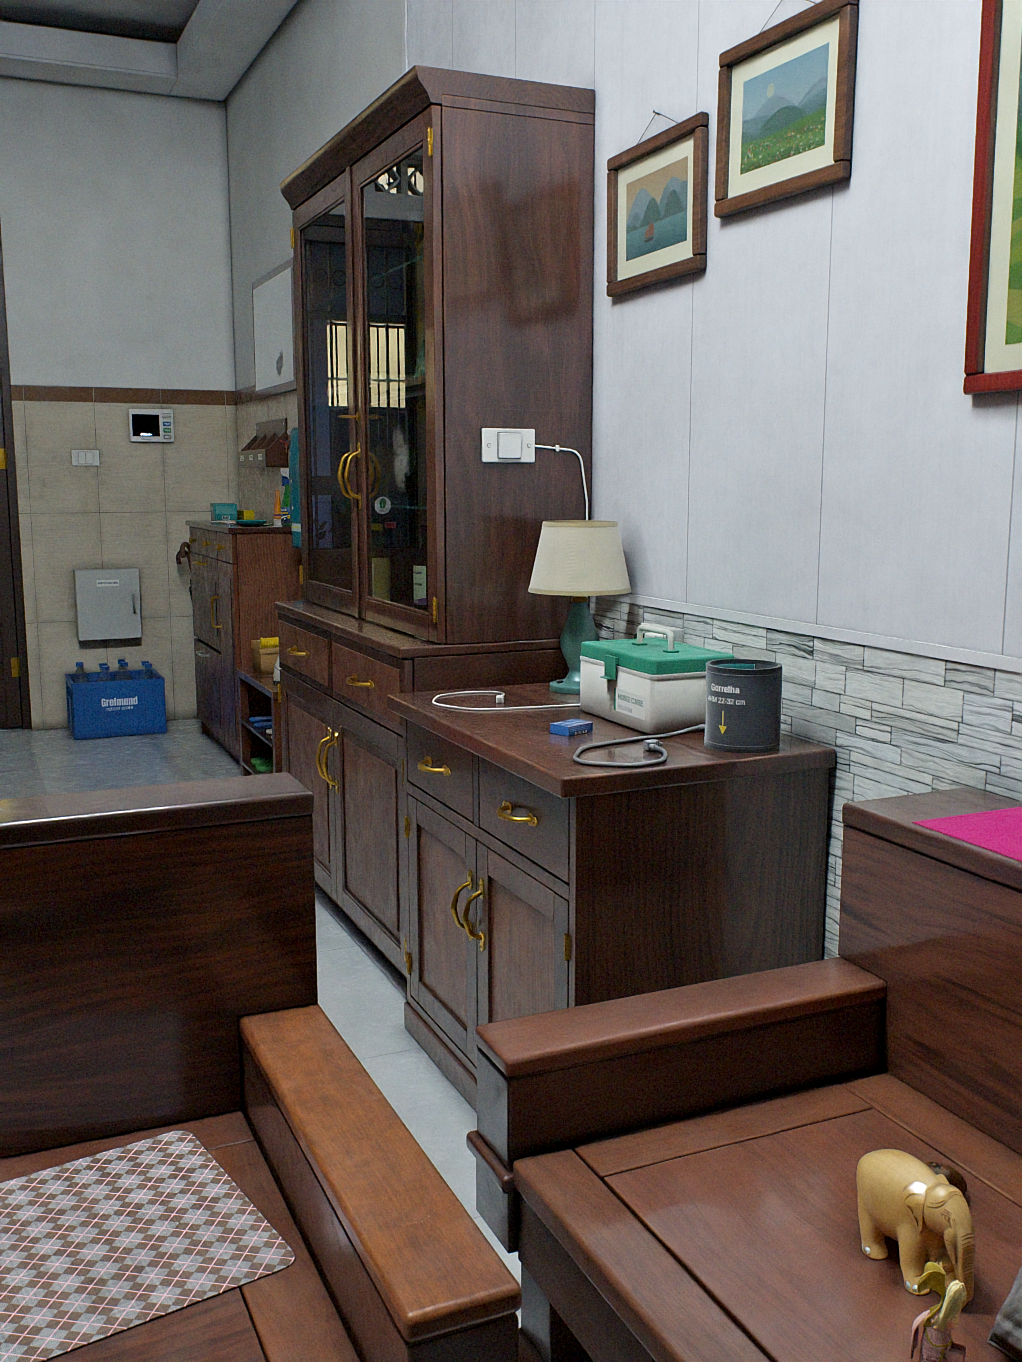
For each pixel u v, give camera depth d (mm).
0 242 5528
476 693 2553
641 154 2431
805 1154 1430
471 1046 2319
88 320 5688
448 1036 2438
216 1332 1133
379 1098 1314
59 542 5770
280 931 1520
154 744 5522
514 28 2946
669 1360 1114
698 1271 1219
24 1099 1424
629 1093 1480
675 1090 1507
